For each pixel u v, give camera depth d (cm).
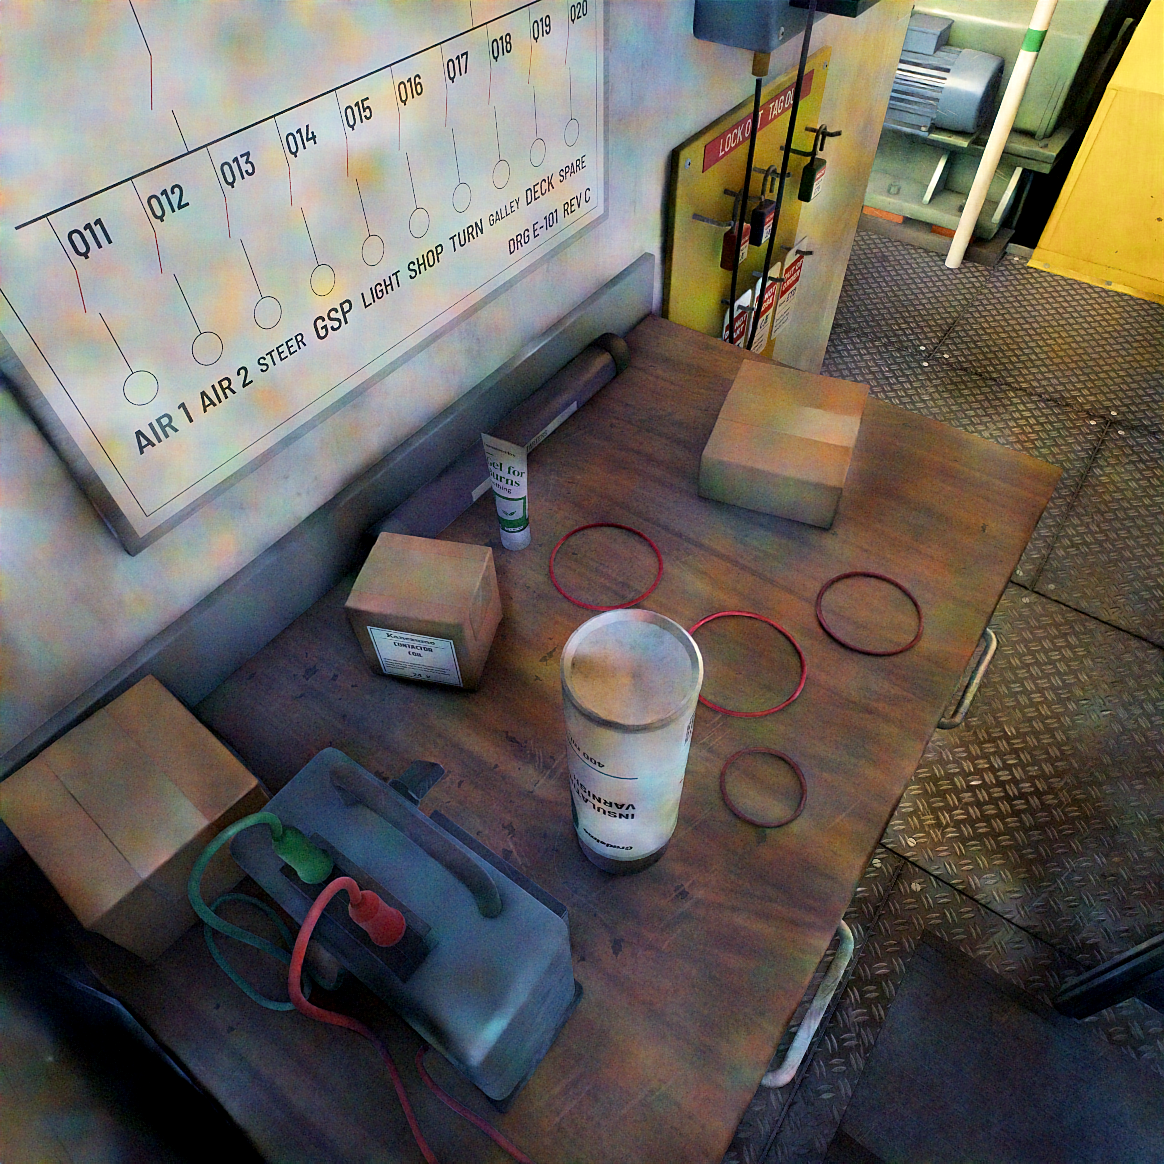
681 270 91.7
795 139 101.2
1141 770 147.7
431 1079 42.3
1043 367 225.0
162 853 44.1
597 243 77.2
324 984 45.2
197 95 40.2
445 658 55.3
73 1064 44.7
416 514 65.4
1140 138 224.6
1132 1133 112.7
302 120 45.4
